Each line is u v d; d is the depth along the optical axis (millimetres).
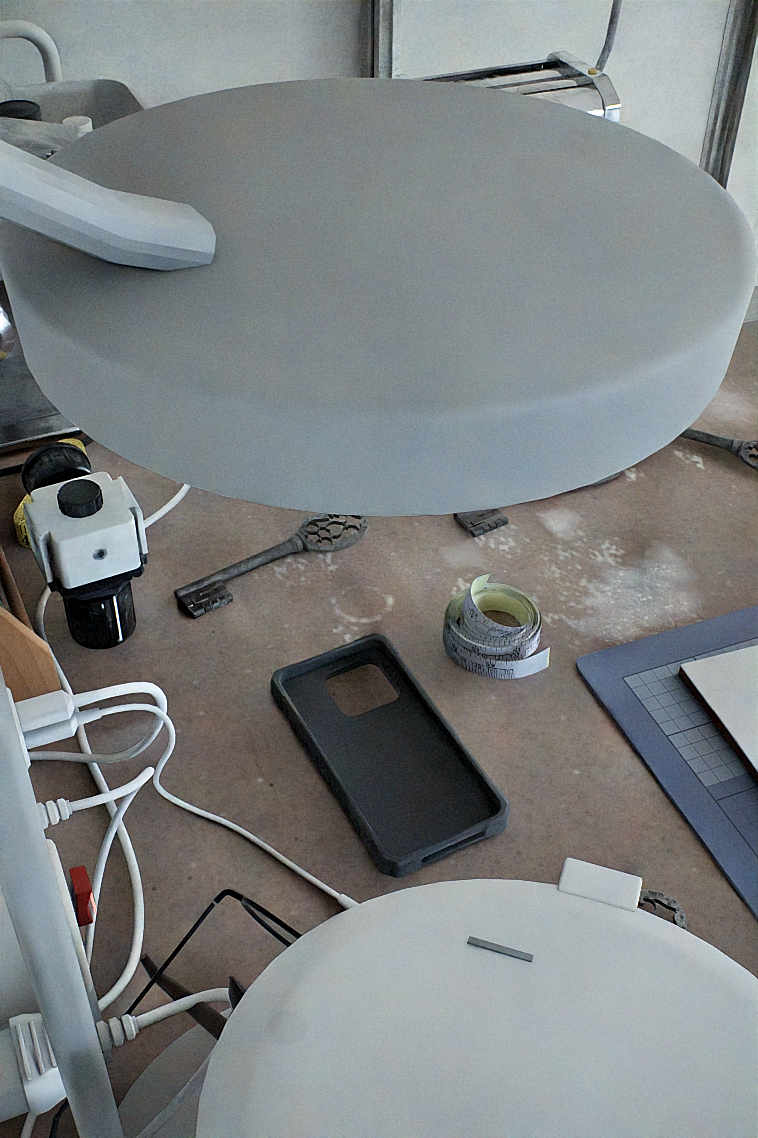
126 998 587
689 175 258
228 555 831
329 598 800
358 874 641
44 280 217
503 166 258
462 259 226
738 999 369
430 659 759
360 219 237
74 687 739
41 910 302
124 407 205
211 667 752
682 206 246
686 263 227
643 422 210
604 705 729
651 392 206
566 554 835
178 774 690
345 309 211
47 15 1726
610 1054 346
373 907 394
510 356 201
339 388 193
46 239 229
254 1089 331
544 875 642
